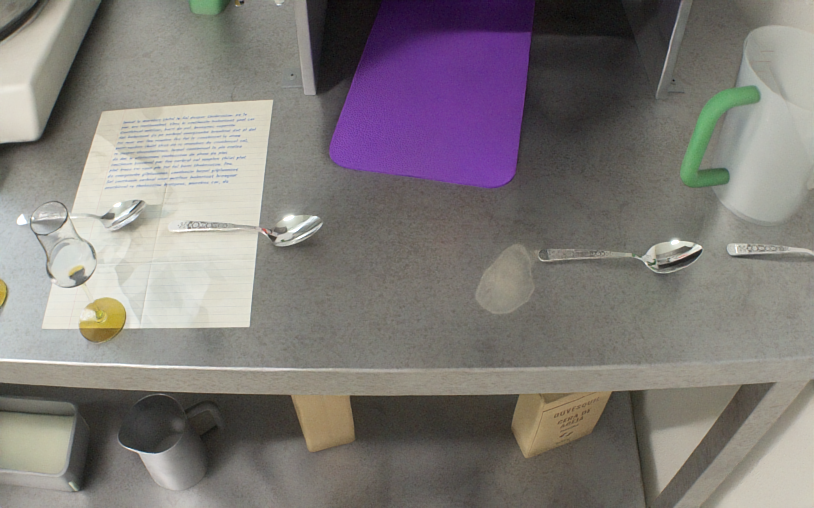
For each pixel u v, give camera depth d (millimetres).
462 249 635
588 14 830
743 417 738
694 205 663
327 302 605
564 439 1225
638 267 623
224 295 608
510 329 590
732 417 767
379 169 683
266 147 704
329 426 1184
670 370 575
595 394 1124
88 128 727
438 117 722
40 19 736
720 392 1013
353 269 624
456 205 663
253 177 682
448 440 1260
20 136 696
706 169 627
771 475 832
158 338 585
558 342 582
